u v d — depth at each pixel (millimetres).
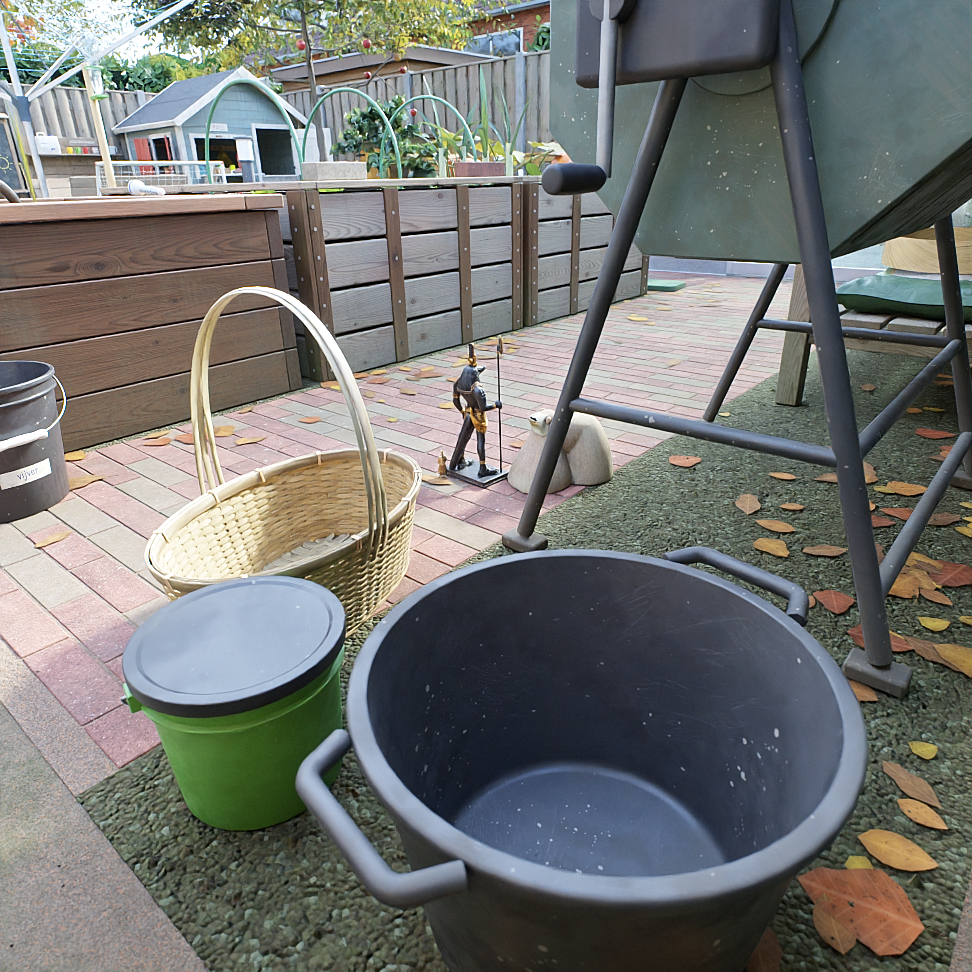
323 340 826
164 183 7655
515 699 693
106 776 736
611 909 346
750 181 789
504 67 7826
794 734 529
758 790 575
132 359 1698
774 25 650
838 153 725
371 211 2135
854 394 1914
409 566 1117
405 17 6532
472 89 8158
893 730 767
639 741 694
